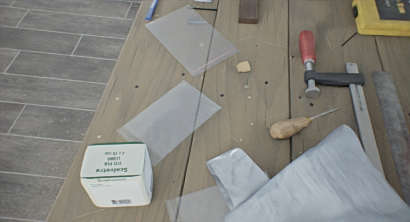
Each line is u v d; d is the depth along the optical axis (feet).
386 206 1.504
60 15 6.877
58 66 5.996
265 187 1.583
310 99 2.111
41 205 4.449
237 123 1.999
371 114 2.039
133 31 2.521
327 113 2.018
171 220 1.648
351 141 1.646
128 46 2.420
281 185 1.541
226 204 1.695
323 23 2.567
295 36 2.479
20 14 6.881
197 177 1.785
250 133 1.955
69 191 1.745
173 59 2.338
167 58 2.344
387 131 1.960
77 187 1.758
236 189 1.650
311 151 1.555
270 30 2.524
